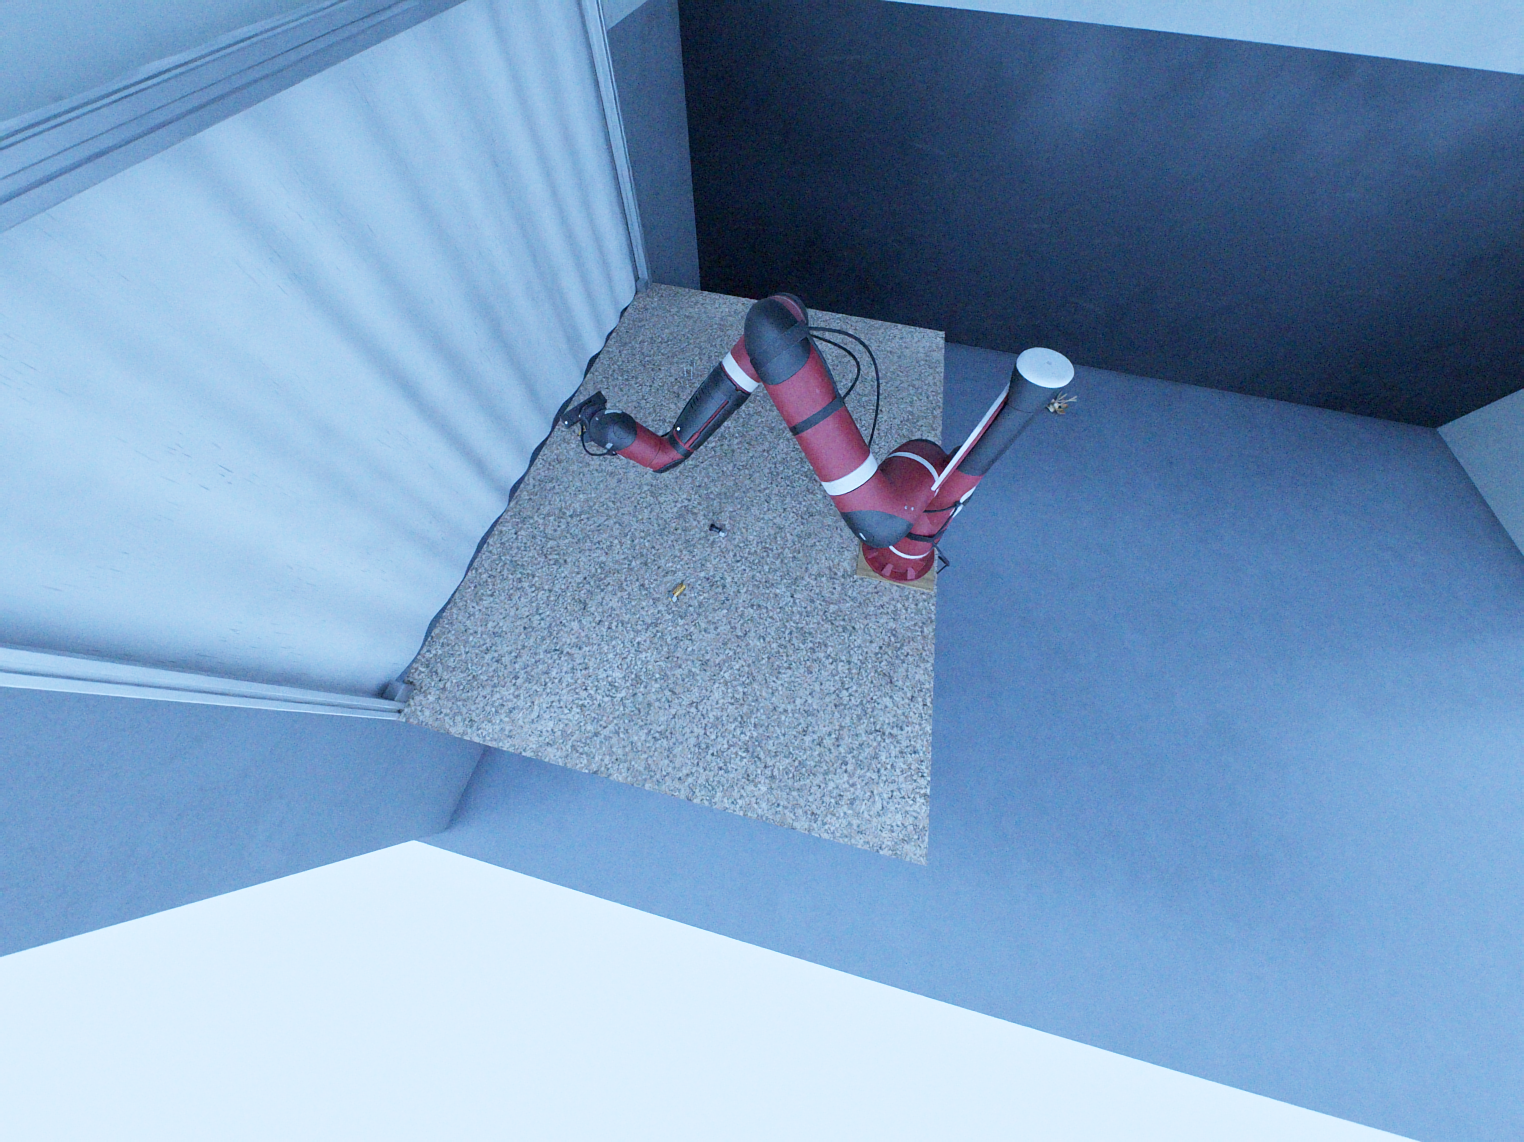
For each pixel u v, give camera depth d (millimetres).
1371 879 1410
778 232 2321
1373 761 1581
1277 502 2133
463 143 819
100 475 484
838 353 1509
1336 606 1874
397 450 836
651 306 1607
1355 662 1757
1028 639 1769
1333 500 2148
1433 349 2081
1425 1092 1180
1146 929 1336
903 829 849
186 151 491
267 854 863
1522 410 2121
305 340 644
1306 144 1607
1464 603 1896
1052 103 1671
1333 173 1655
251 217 558
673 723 930
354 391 731
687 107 1943
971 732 1595
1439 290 1883
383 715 881
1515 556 2020
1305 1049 1216
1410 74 1417
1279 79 1492
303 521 695
